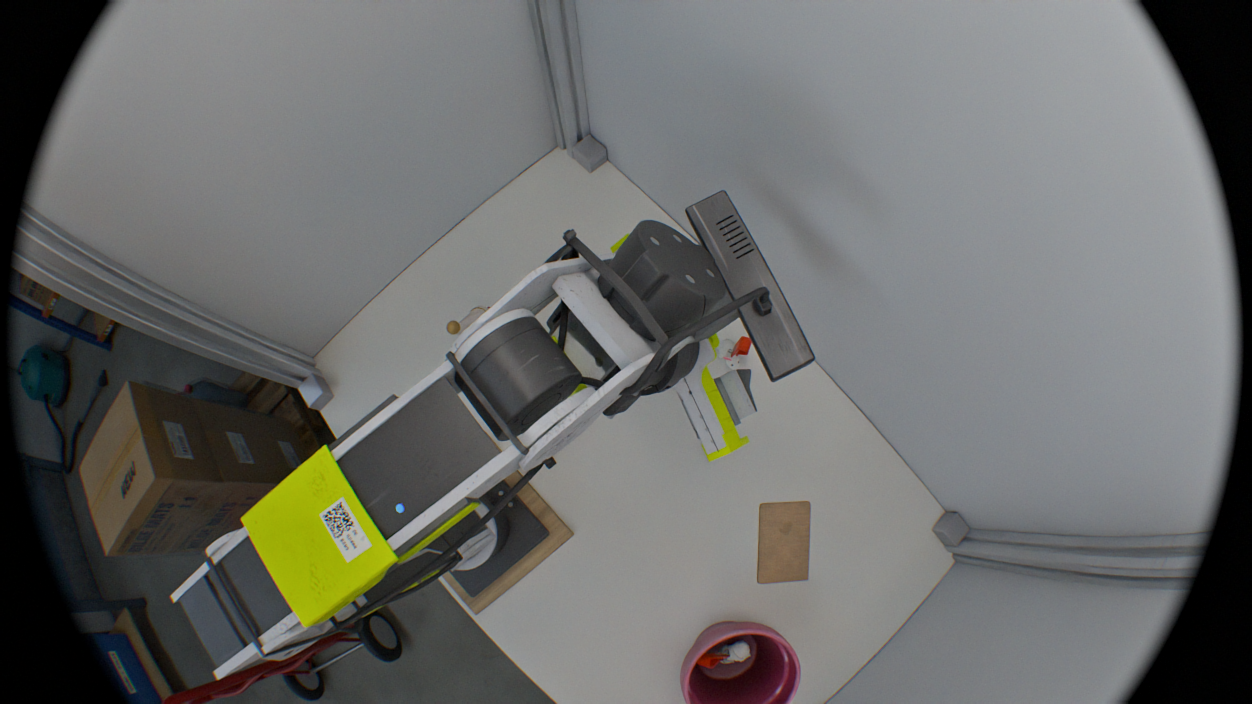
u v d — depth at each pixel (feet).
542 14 1.610
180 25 0.694
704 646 1.622
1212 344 0.443
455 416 0.796
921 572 2.019
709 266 0.970
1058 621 1.070
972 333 1.242
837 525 2.100
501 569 1.999
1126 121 0.457
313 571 0.677
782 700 1.578
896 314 1.521
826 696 1.882
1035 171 0.737
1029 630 1.180
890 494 2.124
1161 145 0.404
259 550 0.673
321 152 1.489
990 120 0.760
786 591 2.033
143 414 2.419
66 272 0.714
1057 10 0.445
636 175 2.432
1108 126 0.505
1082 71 0.486
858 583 2.025
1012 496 1.499
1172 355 0.583
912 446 2.004
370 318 2.374
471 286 2.403
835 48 0.970
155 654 4.215
